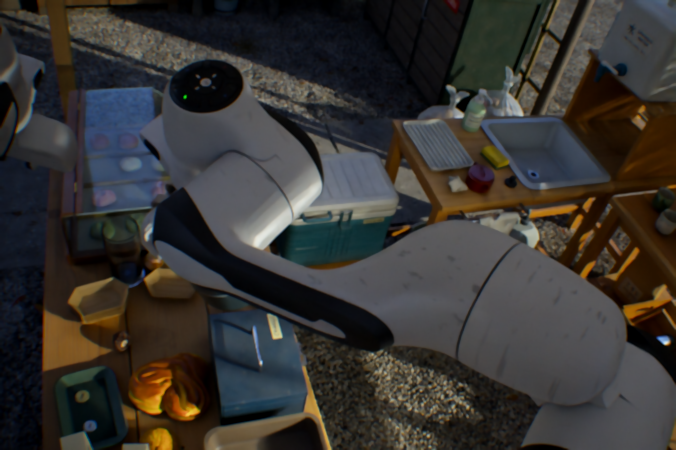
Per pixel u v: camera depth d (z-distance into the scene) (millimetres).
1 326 1956
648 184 2221
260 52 3664
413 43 3590
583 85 2298
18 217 2320
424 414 2106
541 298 416
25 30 3329
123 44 3425
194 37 3638
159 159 661
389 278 452
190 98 517
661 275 1926
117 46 3389
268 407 1056
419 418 2088
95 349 1105
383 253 469
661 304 2268
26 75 718
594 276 2835
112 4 3589
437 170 1970
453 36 3143
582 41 4960
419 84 3575
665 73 1901
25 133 745
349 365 2189
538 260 443
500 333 418
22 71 719
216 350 1077
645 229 1972
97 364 1084
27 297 2067
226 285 509
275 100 3321
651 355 476
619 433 415
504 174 2052
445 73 3267
